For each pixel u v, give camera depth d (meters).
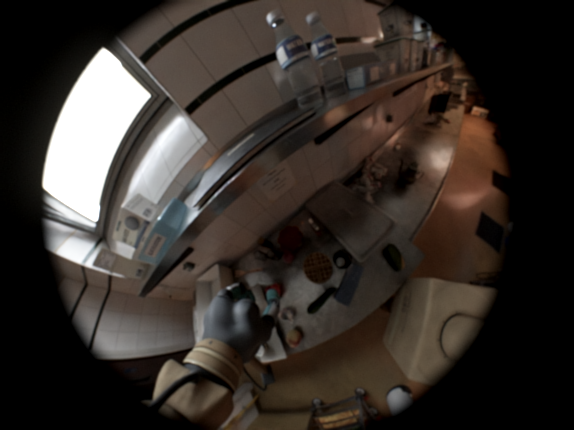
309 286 0.506
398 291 0.301
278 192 0.629
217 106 0.267
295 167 0.576
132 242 0.243
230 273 0.780
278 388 0.515
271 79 0.269
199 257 0.663
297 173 0.607
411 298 0.206
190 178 0.371
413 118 0.754
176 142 0.324
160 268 0.178
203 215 0.164
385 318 0.622
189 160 0.330
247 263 0.796
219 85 0.225
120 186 0.342
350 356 0.548
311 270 0.523
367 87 0.161
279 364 0.744
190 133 0.321
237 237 0.712
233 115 0.309
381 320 0.633
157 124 0.318
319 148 0.560
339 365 0.527
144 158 0.331
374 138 0.709
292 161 0.544
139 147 0.325
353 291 0.353
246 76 0.236
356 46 0.209
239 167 0.162
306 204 0.758
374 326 0.634
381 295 0.311
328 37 0.087
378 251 0.422
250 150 0.155
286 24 0.131
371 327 0.644
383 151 0.841
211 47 0.133
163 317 0.649
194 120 0.261
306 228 0.725
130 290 0.483
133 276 0.181
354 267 0.408
